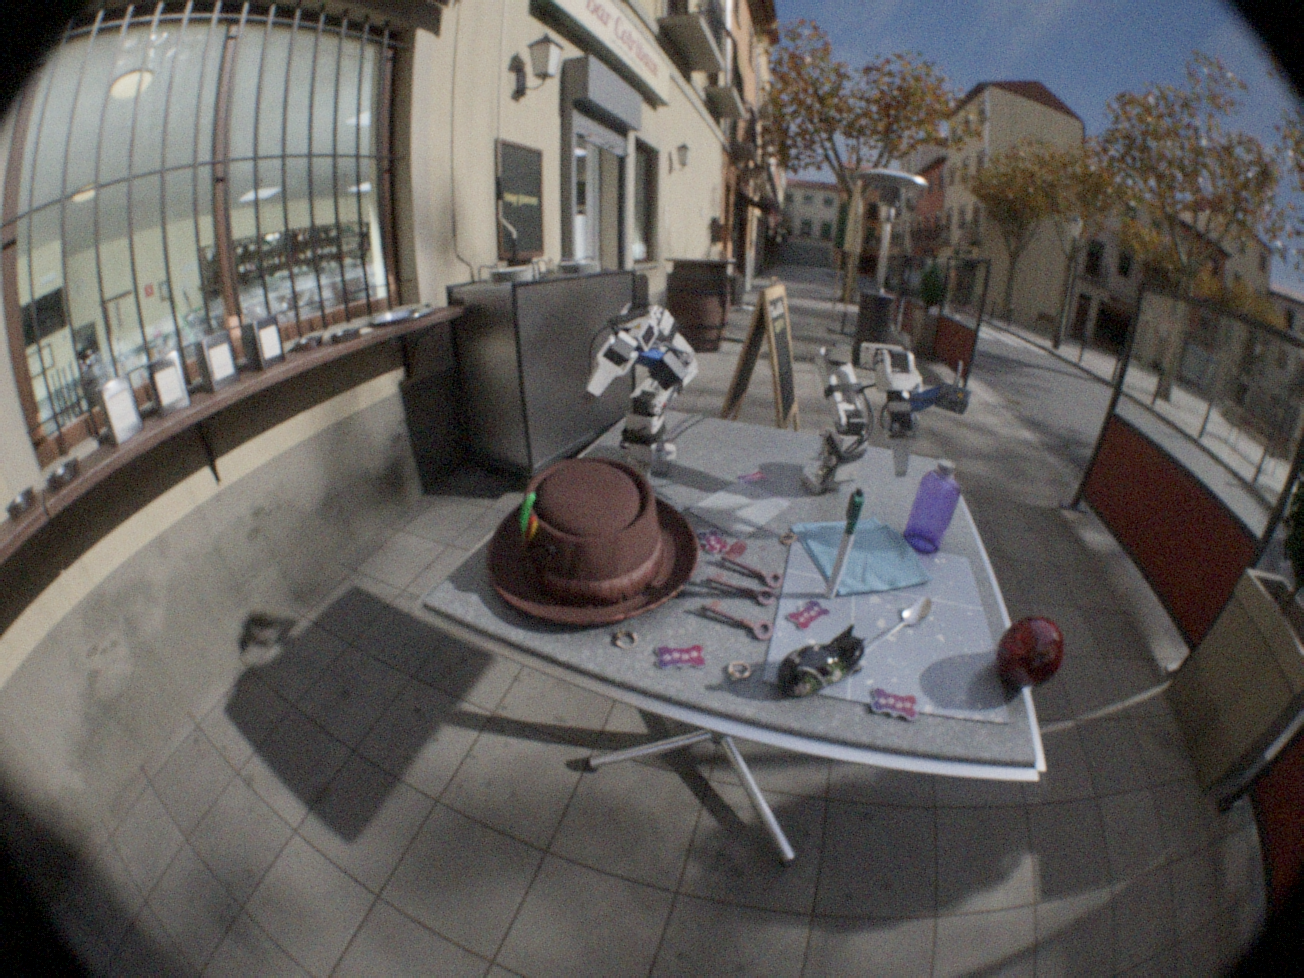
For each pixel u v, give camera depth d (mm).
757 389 3572
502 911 633
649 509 501
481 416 1993
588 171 3453
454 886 663
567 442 2148
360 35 896
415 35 1102
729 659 431
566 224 2772
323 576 1487
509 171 2068
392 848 707
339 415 1482
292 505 1315
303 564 1385
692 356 728
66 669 394
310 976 349
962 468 2452
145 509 737
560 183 2625
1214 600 810
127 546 673
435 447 2089
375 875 636
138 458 700
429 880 662
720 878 731
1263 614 461
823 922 614
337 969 396
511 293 1587
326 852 644
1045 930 419
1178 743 675
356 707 1031
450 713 1071
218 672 982
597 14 2059
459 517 1903
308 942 425
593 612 483
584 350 2062
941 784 866
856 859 736
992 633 436
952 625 451
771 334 2008
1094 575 1514
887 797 864
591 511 483
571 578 470
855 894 660
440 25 1182
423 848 727
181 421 672
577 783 934
